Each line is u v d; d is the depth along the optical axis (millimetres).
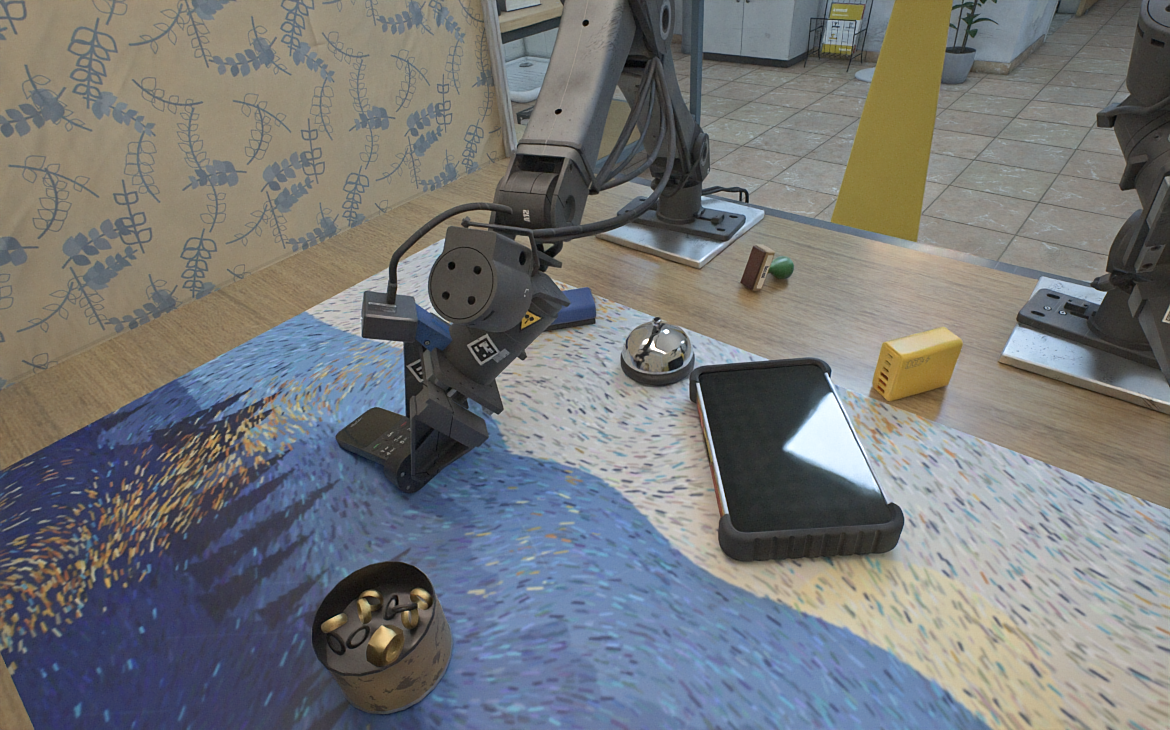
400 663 412
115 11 744
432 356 539
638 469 600
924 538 517
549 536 548
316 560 547
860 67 4205
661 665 452
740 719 420
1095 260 2159
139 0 757
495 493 590
